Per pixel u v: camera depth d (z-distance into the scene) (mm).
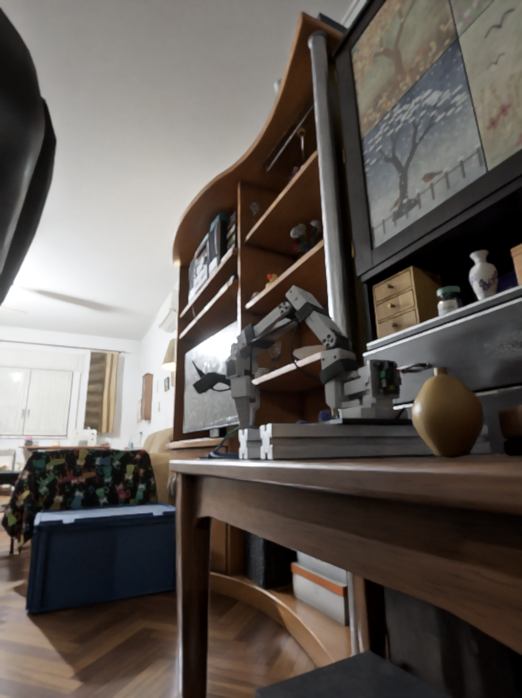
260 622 1312
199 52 2158
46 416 6513
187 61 2207
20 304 5651
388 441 485
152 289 5247
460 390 295
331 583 1169
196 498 631
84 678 984
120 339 7386
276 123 1752
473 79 808
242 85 2363
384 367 491
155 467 3462
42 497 2068
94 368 6937
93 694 916
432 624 763
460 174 818
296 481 311
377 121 1085
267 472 357
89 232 3885
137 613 1404
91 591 1498
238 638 1198
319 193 1646
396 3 1055
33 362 6628
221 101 2469
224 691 924
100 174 3088
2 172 115
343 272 1126
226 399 2105
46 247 4140
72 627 1289
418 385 860
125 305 5779
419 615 792
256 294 1881
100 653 1113
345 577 1144
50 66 2210
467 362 756
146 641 1186
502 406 684
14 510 1985
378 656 691
